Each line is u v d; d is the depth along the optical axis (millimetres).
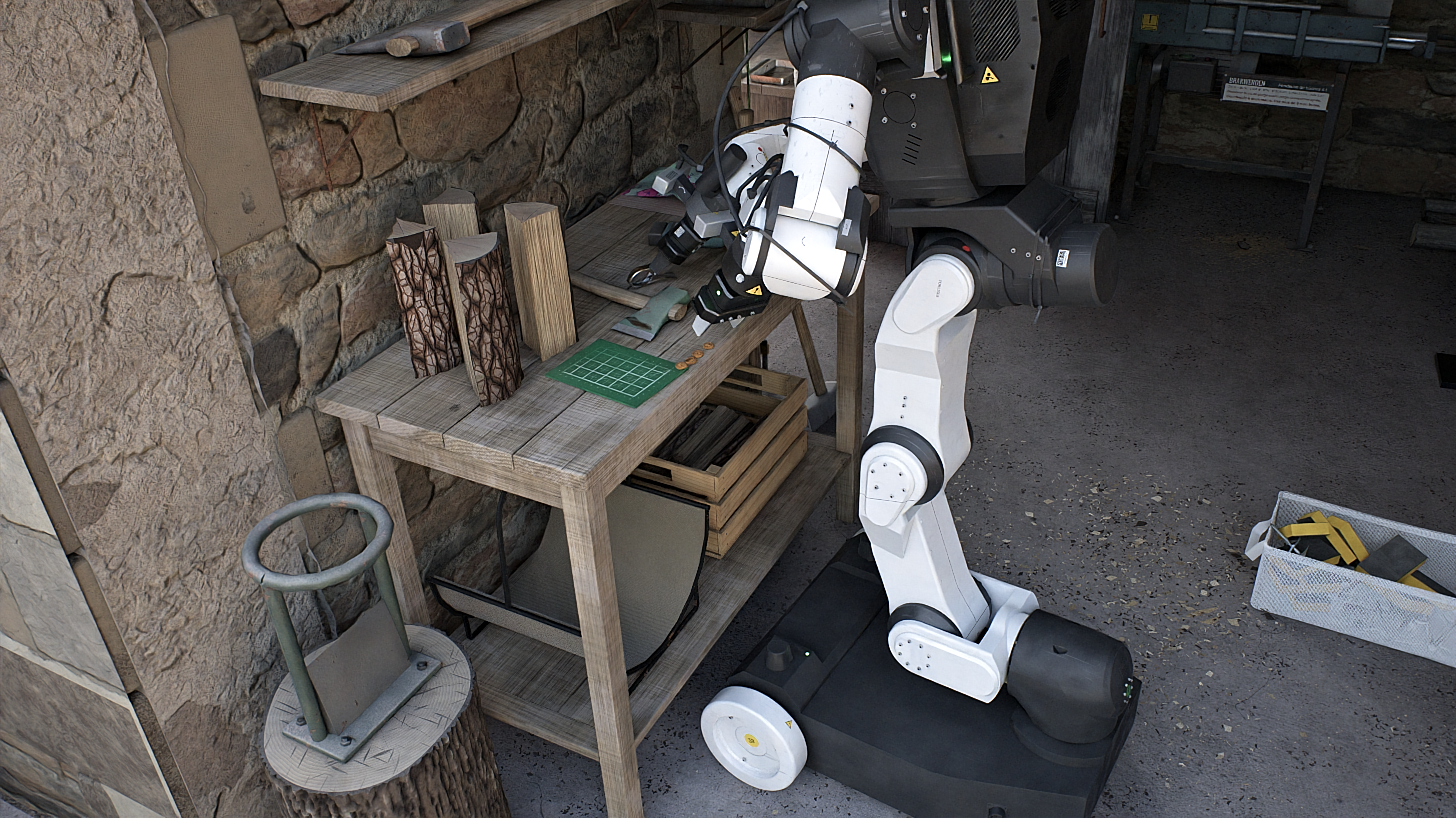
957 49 1412
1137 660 2350
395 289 1956
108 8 1394
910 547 1957
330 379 1877
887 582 2026
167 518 1632
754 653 2137
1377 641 2357
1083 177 3585
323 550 1927
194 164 1548
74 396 1466
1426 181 4140
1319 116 4198
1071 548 2649
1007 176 1513
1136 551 2629
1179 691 2276
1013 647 1952
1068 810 1895
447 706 1705
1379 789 2065
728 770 2142
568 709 2037
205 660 1750
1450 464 2853
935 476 1834
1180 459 2917
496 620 2053
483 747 1783
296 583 1478
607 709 1873
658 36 2506
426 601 2228
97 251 1450
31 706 1851
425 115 1916
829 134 1300
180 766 1752
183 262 1563
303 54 1689
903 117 1516
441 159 1982
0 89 1304
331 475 1928
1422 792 2055
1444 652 2290
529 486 1705
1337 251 3853
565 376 1810
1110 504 2778
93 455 1508
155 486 1603
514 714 2032
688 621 2211
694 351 1857
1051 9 1539
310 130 1724
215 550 1720
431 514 2177
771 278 1330
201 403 1640
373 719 1673
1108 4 3307
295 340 1789
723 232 1694
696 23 2620
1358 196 4213
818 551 2678
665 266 2030
